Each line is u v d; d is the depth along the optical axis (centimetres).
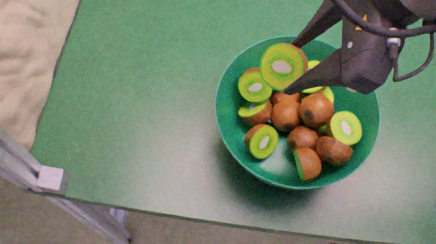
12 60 59.7
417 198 70.9
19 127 65.3
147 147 72.1
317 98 66.5
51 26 72.1
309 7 85.1
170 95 76.0
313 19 46.2
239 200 69.5
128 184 69.5
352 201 70.2
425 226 69.0
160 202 68.7
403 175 72.4
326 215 69.1
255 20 83.1
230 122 70.9
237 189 70.1
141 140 72.5
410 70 80.8
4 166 54.8
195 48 80.0
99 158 70.9
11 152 57.1
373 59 34.4
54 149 71.1
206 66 78.6
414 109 77.5
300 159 63.7
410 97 78.4
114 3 83.2
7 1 55.6
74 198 68.2
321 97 66.7
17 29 59.8
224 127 67.4
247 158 71.4
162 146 72.3
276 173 71.0
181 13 82.9
